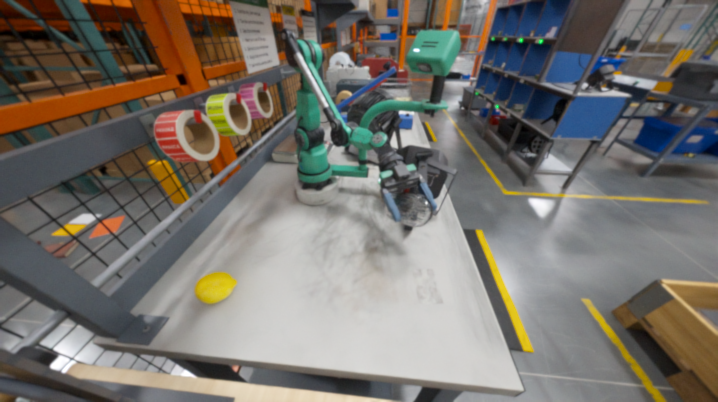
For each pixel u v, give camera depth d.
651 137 2.539
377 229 0.631
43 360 0.226
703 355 0.954
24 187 0.292
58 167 0.322
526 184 2.378
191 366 0.555
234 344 0.400
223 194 0.699
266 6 0.852
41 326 0.323
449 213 0.686
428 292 0.478
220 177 0.664
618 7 1.520
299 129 0.608
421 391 0.651
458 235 0.611
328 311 0.446
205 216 0.630
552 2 2.212
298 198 0.733
